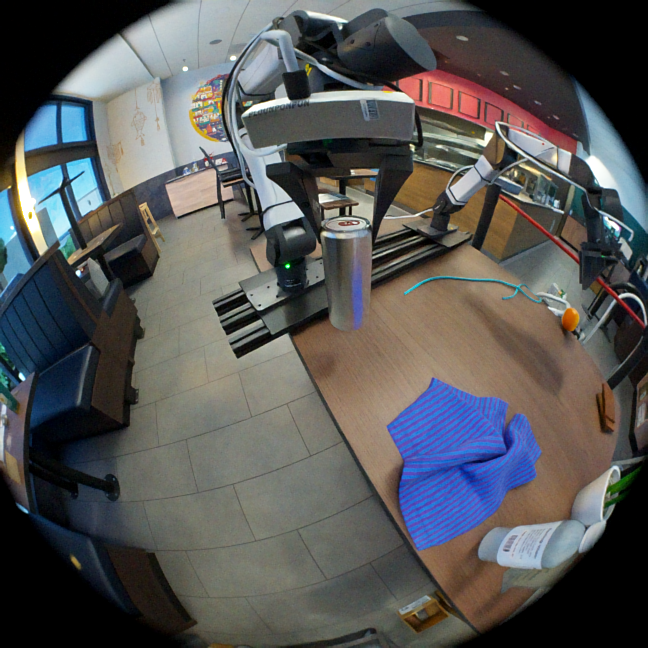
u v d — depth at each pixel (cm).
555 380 28.9
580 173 12.1
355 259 21.7
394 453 26.4
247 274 190.5
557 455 18.3
